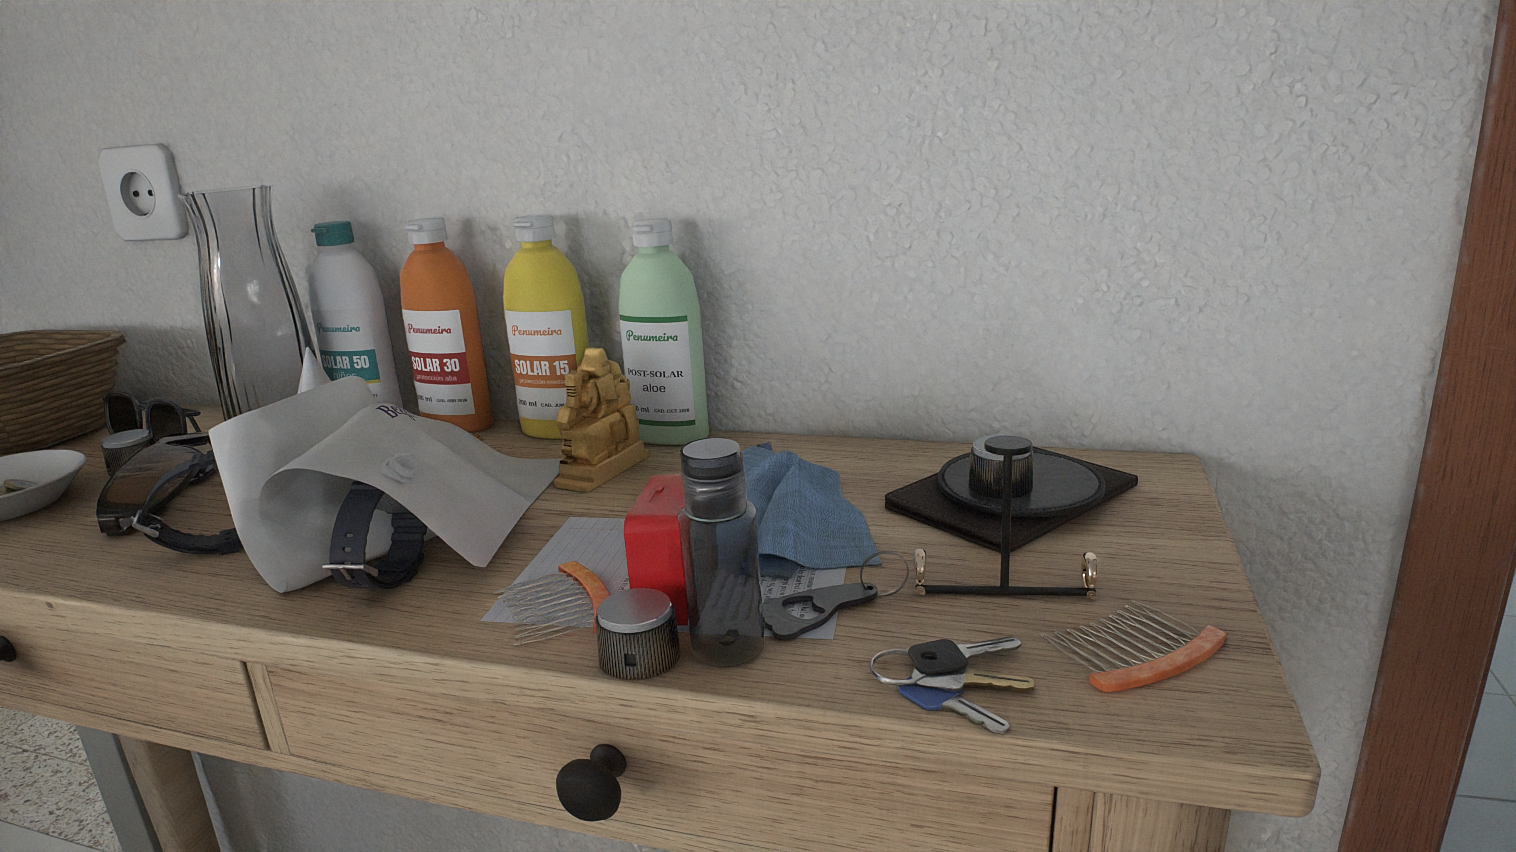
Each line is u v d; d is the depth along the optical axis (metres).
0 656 0.595
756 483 0.567
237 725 0.555
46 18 0.788
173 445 0.631
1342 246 0.565
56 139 0.830
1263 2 0.534
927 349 0.663
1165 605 0.444
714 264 0.687
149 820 1.152
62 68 0.801
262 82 0.746
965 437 0.676
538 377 0.706
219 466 0.523
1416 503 0.594
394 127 0.725
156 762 0.983
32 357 0.858
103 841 1.426
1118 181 0.590
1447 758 0.640
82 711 0.604
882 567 0.497
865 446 0.674
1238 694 0.375
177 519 0.608
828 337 0.681
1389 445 0.594
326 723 0.529
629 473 0.647
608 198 0.694
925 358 0.665
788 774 0.444
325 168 0.756
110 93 0.795
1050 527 0.524
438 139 0.718
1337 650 0.649
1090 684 0.388
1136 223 0.595
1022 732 0.361
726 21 0.627
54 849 1.410
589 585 0.484
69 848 1.412
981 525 0.522
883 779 0.429
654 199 0.684
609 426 0.635
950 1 0.583
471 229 0.736
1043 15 0.570
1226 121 0.561
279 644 0.462
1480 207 0.527
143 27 0.762
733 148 0.654
